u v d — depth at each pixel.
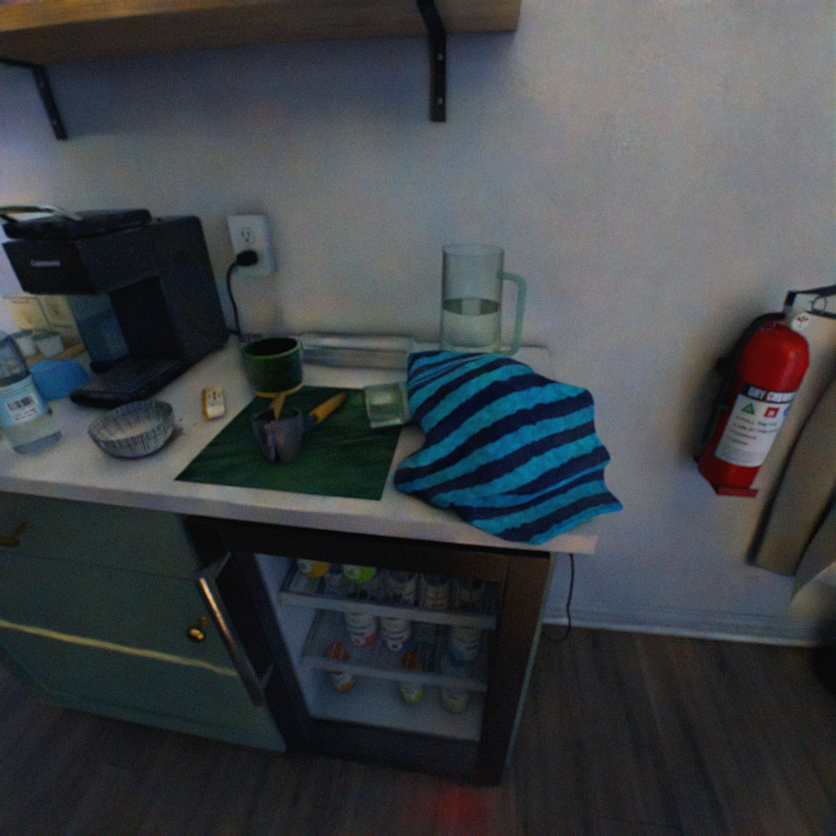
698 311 0.806
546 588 0.635
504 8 0.533
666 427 0.942
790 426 0.899
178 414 0.664
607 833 0.875
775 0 0.571
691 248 0.753
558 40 0.631
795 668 1.160
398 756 0.870
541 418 0.460
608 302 0.823
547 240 0.781
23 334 0.858
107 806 0.913
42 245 0.553
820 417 0.847
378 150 0.743
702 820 0.886
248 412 0.666
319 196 0.796
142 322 0.750
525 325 0.869
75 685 0.940
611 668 1.181
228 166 0.789
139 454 0.560
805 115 0.632
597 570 1.201
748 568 1.123
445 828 0.889
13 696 1.110
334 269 0.864
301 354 0.791
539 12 0.617
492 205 0.764
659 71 0.632
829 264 0.731
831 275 0.740
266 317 0.940
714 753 0.994
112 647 0.804
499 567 0.515
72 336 0.907
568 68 0.647
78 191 0.849
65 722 1.059
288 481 0.522
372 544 0.525
